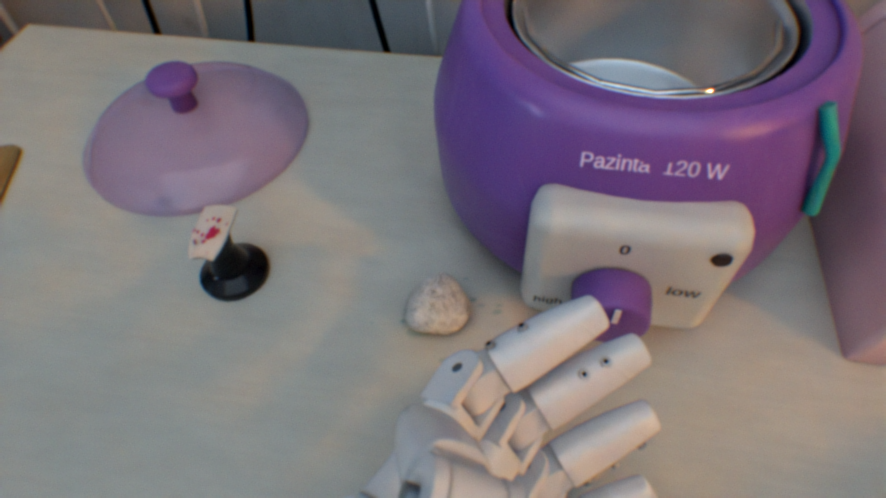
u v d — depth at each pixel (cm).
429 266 26.2
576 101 17.4
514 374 13.3
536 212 18.3
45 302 25.7
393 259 26.5
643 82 27.2
